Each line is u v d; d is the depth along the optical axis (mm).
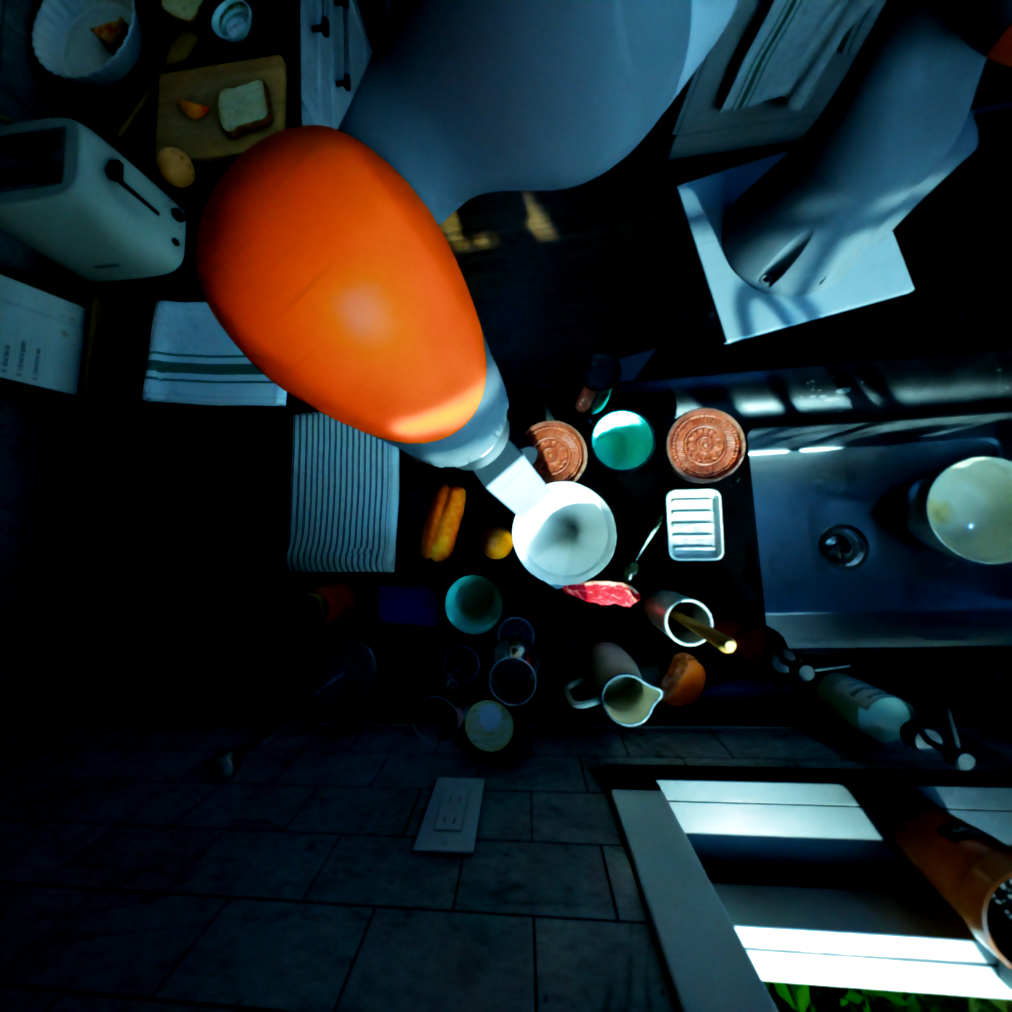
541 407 672
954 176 1481
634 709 527
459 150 202
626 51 144
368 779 519
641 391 655
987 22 326
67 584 755
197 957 306
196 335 755
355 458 699
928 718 573
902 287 629
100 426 772
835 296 640
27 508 769
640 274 1593
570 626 641
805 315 643
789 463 856
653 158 1621
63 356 746
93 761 596
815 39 1180
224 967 298
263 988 283
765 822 447
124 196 647
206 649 712
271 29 791
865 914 404
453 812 441
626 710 534
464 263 1685
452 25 154
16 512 751
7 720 722
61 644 747
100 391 768
